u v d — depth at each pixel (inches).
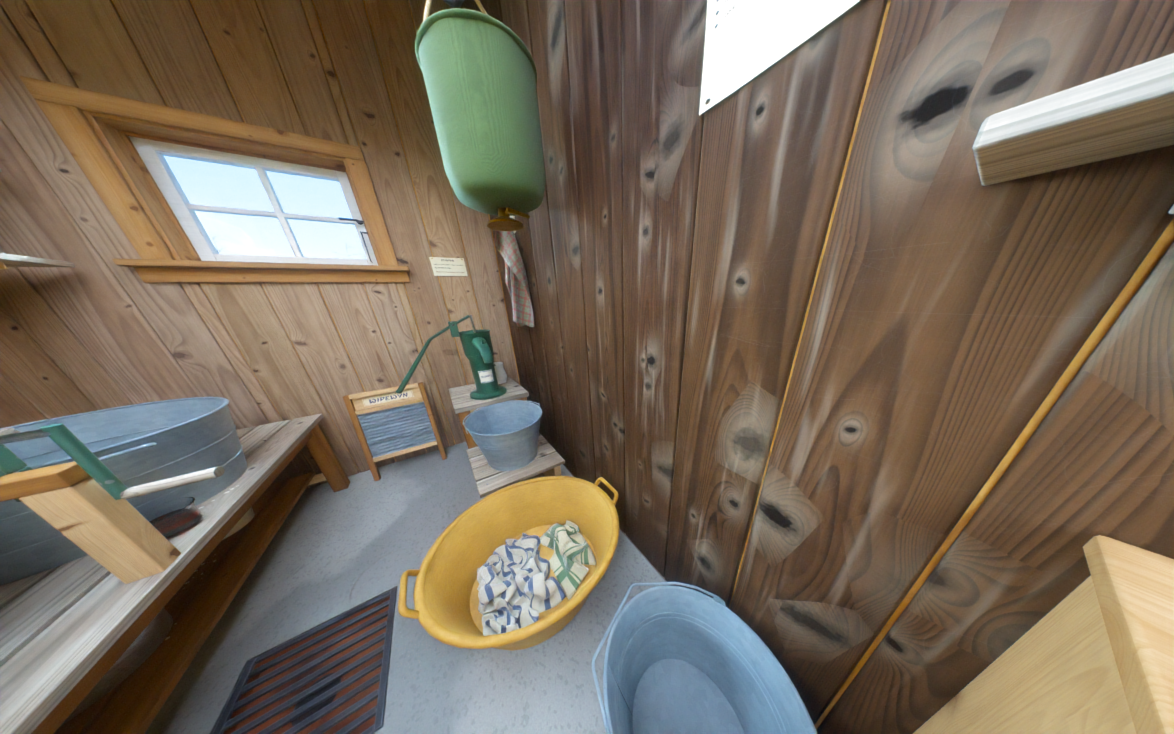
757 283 13.18
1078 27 6.08
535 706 19.91
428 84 18.54
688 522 22.54
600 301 25.29
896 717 12.91
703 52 12.62
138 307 31.47
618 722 15.76
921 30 7.73
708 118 13.14
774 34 10.29
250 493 24.86
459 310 50.62
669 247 17.08
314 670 23.62
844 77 9.16
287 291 37.68
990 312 7.95
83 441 25.09
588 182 22.28
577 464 42.67
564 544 30.93
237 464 26.42
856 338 10.63
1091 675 6.18
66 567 17.62
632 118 16.96
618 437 29.07
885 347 10.00
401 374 48.41
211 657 23.62
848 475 12.03
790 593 16.07
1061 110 4.62
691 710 19.12
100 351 30.97
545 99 24.47
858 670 14.16
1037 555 8.35
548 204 29.26
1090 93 4.40
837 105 9.46
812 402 12.50
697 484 20.44
